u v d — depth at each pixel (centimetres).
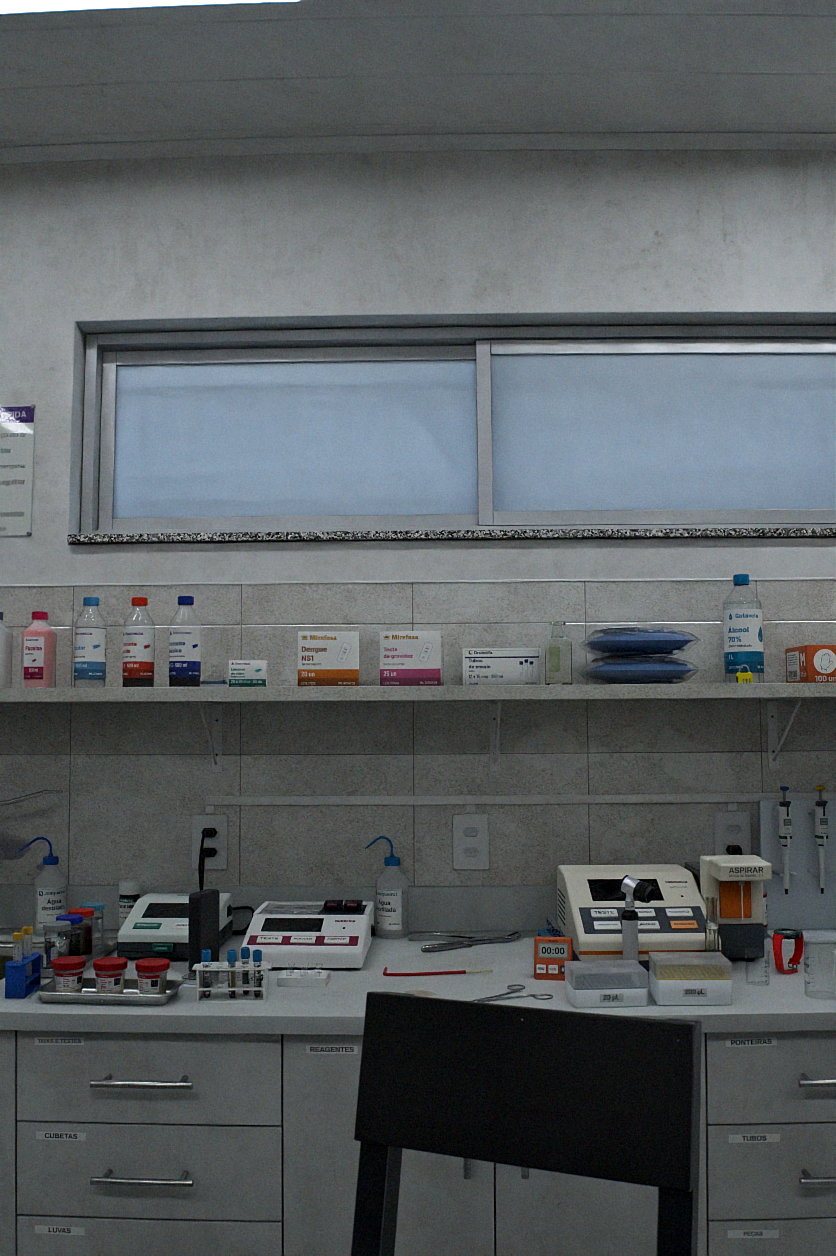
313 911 218.3
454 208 251.8
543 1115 105.0
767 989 181.0
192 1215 168.4
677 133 249.2
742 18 206.6
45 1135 170.0
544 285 249.6
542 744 240.1
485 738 240.5
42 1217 169.0
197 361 262.1
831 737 238.7
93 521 255.9
